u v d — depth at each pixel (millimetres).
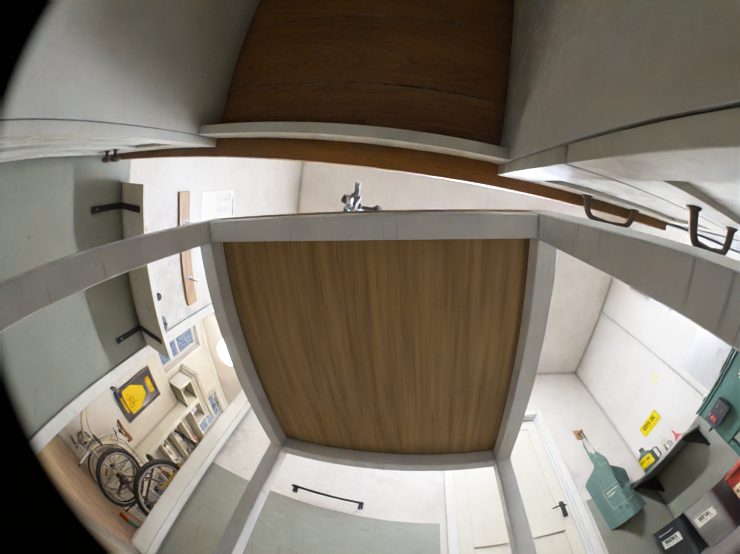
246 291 386
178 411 1805
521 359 375
